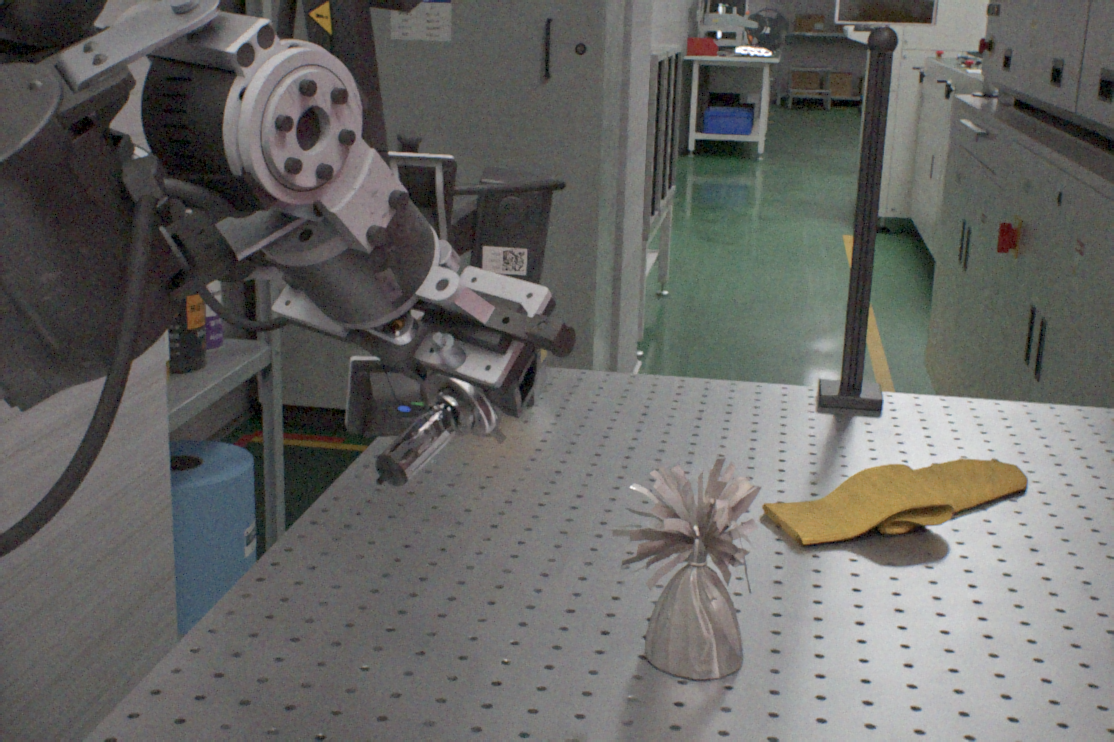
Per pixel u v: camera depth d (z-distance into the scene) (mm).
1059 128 2807
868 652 813
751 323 5018
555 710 736
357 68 496
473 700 744
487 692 753
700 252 6401
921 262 6308
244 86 436
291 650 794
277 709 729
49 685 1514
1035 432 1245
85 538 1570
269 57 442
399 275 521
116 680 1674
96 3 775
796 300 5428
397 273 520
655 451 1161
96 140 432
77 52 440
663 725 724
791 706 748
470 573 906
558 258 3389
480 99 3320
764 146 11168
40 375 457
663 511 759
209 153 448
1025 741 720
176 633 1840
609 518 1009
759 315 5150
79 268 439
